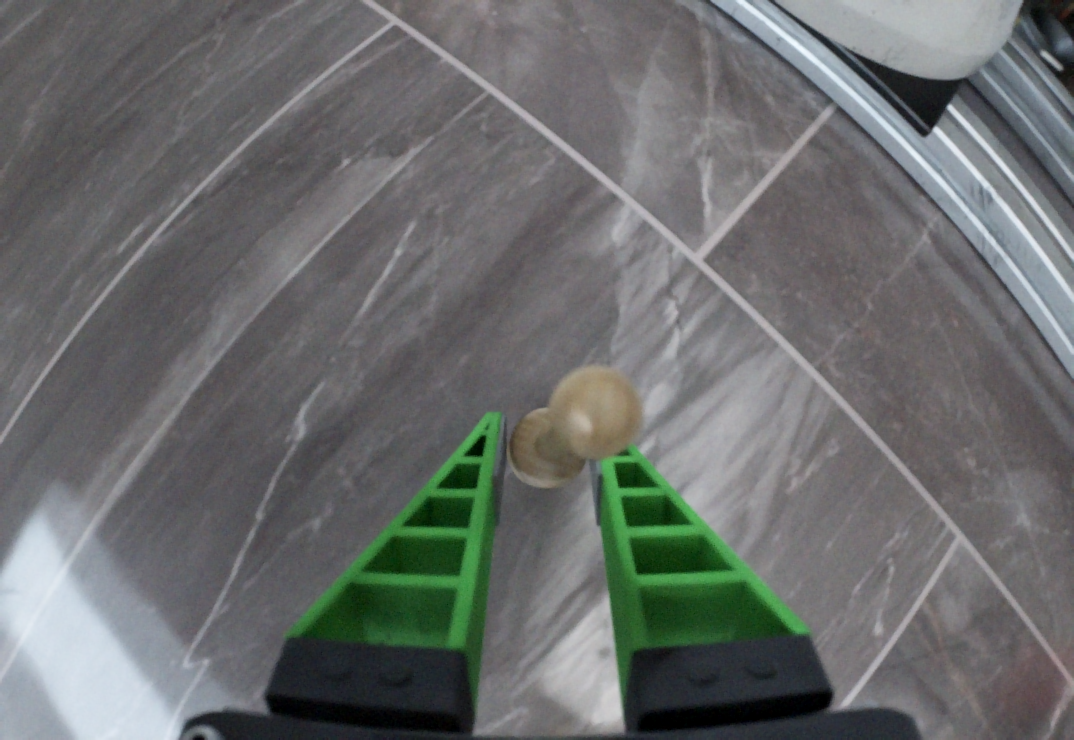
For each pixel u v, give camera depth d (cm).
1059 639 19.3
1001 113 23.0
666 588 9.9
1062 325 20.2
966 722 18.4
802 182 21.0
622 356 19.3
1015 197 18.8
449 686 7.8
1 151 18.3
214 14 20.1
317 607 9.1
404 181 19.6
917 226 21.3
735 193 20.6
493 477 13.6
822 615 18.6
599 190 20.1
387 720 7.4
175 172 18.9
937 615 19.0
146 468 17.3
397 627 10.2
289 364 18.3
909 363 20.3
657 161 20.5
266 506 17.5
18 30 19.3
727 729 6.6
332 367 18.4
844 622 18.6
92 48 19.4
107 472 17.1
